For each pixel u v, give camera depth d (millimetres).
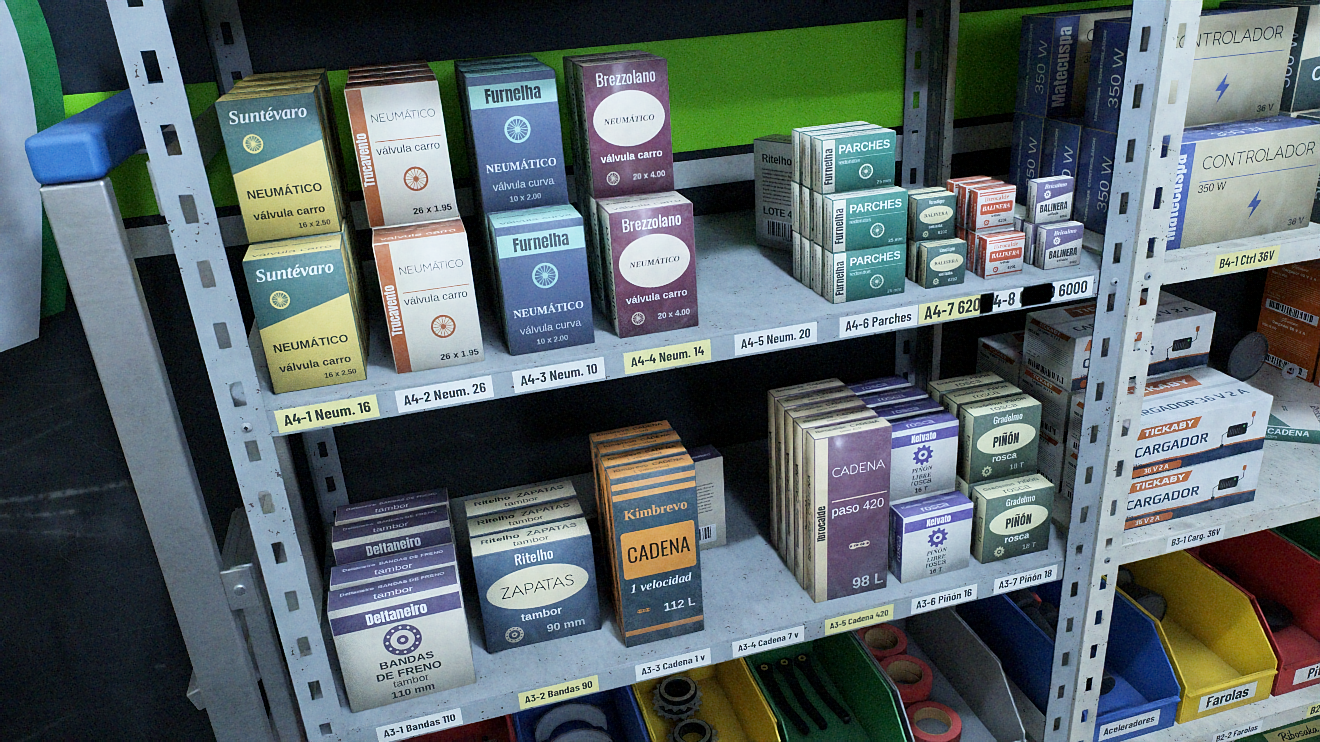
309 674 880
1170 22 872
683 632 1009
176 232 713
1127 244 950
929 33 1238
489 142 827
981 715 1317
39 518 1165
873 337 1391
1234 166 979
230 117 765
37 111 941
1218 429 1111
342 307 789
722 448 1381
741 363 1348
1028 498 1071
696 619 1007
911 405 1088
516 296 826
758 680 1250
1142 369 1014
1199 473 1129
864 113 1260
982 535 1078
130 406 761
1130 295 975
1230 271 1001
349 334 799
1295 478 1212
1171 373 1193
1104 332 983
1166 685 1294
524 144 835
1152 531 1128
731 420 1378
